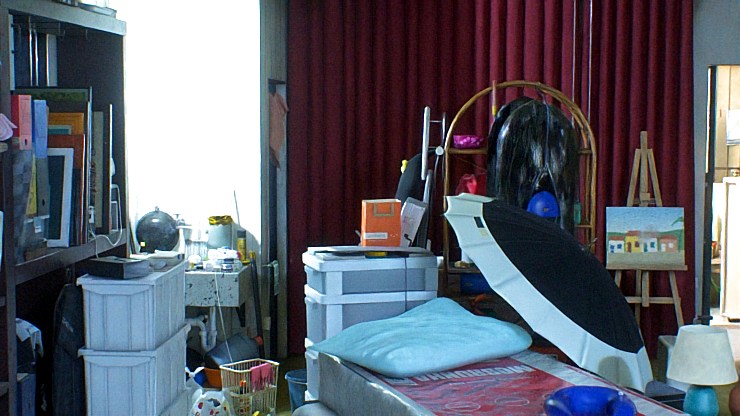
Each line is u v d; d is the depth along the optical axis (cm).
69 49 607.0
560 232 524.7
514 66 780.5
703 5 787.4
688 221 781.4
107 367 518.6
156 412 522.5
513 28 777.3
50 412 513.5
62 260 515.0
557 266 496.0
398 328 471.5
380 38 785.0
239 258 680.6
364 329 476.5
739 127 972.7
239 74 693.9
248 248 702.2
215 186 700.8
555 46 776.9
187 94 697.7
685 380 401.7
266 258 722.7
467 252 486.8
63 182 528.0
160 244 699.3
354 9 789.7
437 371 453.9
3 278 451.8
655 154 784.7
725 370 400.3
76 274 596.2
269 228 783.1
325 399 491.4
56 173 530.4
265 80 713.6
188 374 705.0
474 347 467.3
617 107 777.6
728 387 725.8
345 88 791.4
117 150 609.2
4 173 448.8
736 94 1300.7
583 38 777.4
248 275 683.2
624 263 743.8
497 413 394.4
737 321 956.8
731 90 1300.8
